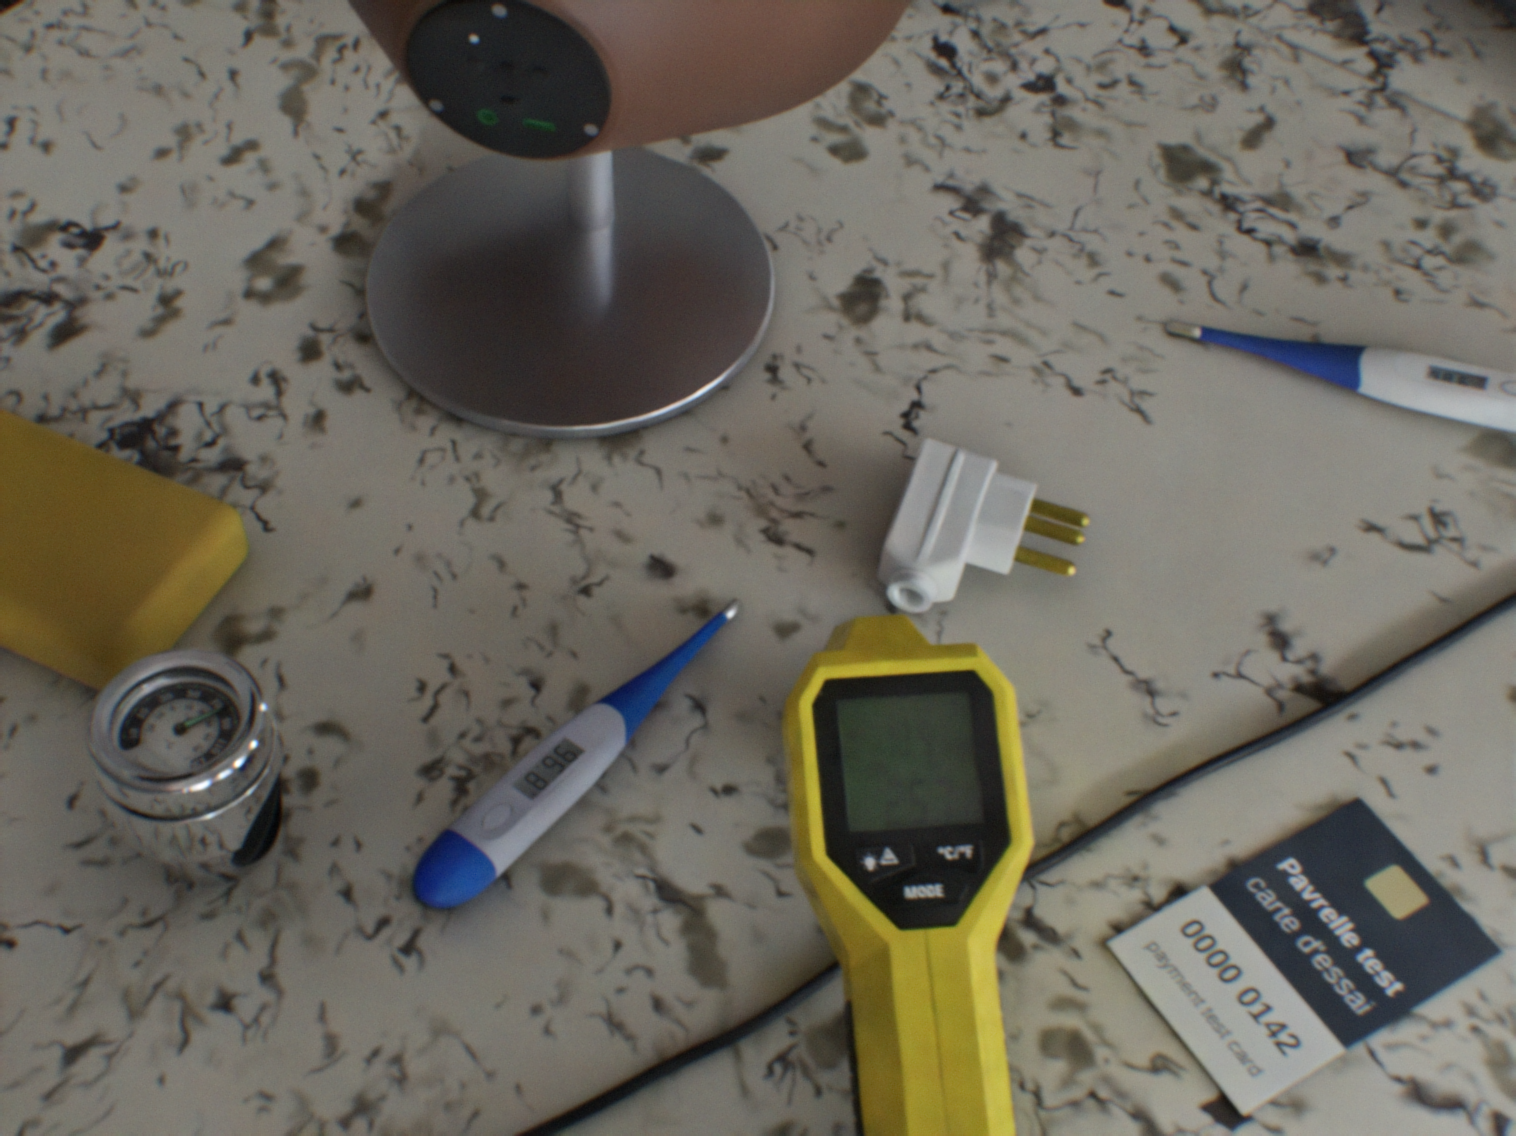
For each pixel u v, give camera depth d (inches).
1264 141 28.86
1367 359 25.83
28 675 23.00
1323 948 21.30
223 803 20.13
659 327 26.11
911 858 18.92
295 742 22.55
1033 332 26.55
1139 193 28.17
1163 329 26.63
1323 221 27.91
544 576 24.00
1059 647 23.56
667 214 27.35
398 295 26.33
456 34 21.66
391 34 22.17
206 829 20.17
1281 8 30.63
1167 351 26.40
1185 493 24.99
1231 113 29.20
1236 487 25.06
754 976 21.00
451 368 25.60
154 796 19.67
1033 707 23.06
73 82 29.01
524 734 22.68
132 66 29.25
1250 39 30.18
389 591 23.82
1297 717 23.06
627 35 21.60
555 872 21.66
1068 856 21.83
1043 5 30.56
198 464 24.90
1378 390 25.72
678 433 25.38
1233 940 21.32
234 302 26.54
